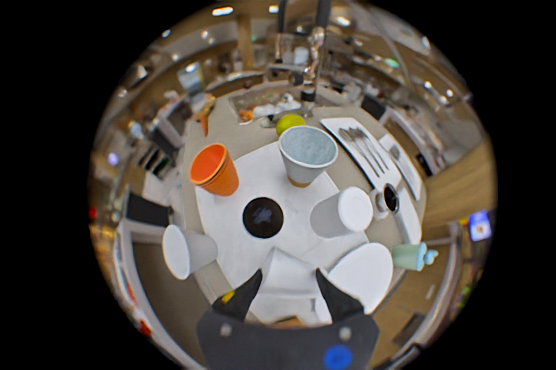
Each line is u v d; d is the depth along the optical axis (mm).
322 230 149
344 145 245
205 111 273
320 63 118
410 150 762
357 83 2437
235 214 180
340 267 146
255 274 93
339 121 295
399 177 234
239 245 162
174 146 1129
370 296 119
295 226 182
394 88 2199
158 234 370
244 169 212
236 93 410
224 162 122
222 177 129
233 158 222
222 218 175
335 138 269
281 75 1897
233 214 180
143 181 906
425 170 629
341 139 260
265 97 509
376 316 438
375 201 161
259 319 103
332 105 366
